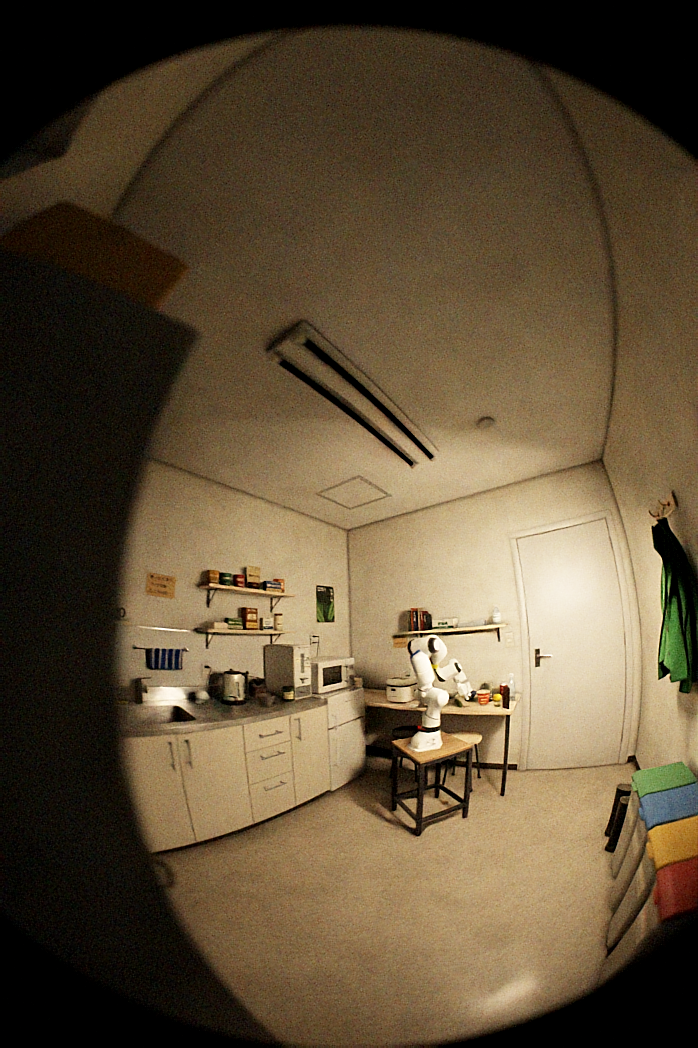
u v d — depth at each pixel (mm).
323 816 1375
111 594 206
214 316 852
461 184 373
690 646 575
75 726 141
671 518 807
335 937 375
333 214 518
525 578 2080
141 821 143
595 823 686
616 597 1558
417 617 2490
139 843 127
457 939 291
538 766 1552
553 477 2060
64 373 174
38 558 154
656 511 946
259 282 745
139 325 246
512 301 777
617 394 1047
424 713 1542
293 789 1442
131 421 243
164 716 1328
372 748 2535
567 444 1670
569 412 1353
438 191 414
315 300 849
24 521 145
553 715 1636
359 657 2921
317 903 585
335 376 1185
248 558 2285
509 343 985
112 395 224
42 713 120
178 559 1807
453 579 2486
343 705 2013
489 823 1079
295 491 2414
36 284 112
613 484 1649
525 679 1862
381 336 1025
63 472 180
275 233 566
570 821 812
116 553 217
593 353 904
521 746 1706
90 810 111
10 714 94
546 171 225
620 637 1466
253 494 2427
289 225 544
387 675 2667
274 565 2483
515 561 2150
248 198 424
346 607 3119
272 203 457
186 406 1326
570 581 1833
